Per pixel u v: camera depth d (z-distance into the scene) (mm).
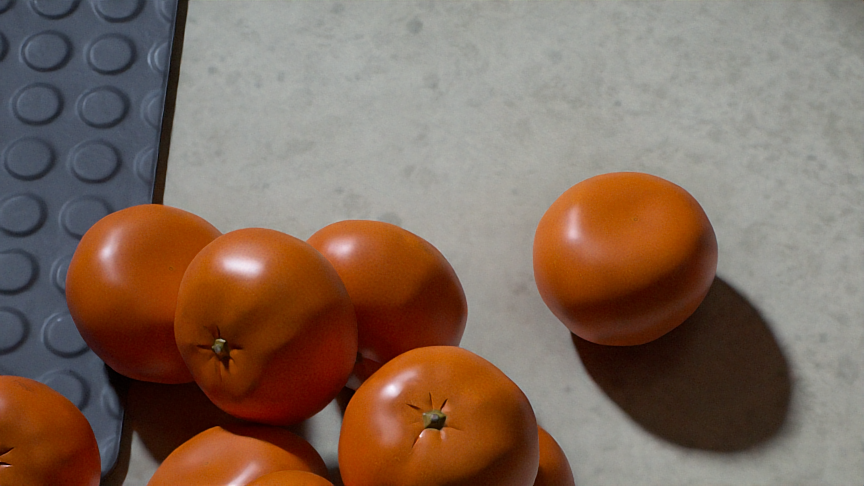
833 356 718
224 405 664
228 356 655
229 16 777
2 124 754
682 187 746
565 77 765
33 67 764
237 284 648
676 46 770
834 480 700
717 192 745
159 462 705
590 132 755
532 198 744
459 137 755
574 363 718
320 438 708
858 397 712
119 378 713
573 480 676
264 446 658
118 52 766
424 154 752
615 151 752
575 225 695
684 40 771
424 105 760
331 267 658
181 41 773
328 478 667
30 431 662
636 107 759
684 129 755
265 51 771
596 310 692
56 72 763
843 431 707
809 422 708
